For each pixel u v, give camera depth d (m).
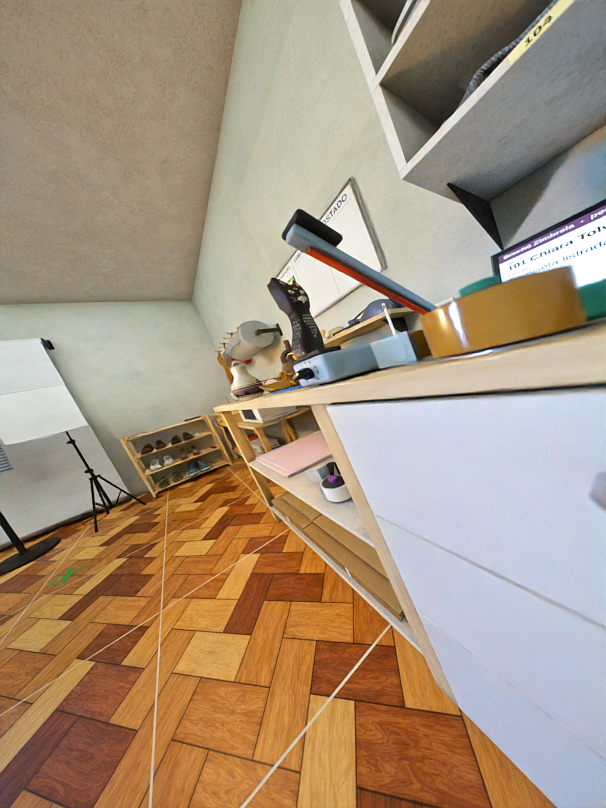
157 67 0.840
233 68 0.880
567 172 0.416
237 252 1.430
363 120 0.624
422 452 0.221
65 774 0.479
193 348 2.619
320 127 0.721
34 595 1.100
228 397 2.756
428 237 0.622
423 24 0.294
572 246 0.411
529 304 0.135
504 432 0.157
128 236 1.553
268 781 0.406
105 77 0.831
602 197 0.400
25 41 0.717
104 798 0.434
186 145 1.110
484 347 0.153
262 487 1.146
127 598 0.925
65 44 0.741
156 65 0.835
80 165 1.079
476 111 0.293
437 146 0.329
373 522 0.385
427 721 0.426
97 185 1.185
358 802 0.364
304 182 0.849
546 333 0.137
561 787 0.270
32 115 0.878
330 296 0.970
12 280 1.674
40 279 1.736
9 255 1.461
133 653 0.696
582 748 0.221
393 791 0.366
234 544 1.091
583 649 0.178
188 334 2.609
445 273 0.626
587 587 0.158
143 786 0.436
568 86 0.291
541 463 0.148
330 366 0.302
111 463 2.042
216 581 0.893
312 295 1.052
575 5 0.216
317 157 0.769
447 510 0.227
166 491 2.124
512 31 0.270
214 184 1.312
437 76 0.355
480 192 0.461
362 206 0.713
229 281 1.692
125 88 0.871
